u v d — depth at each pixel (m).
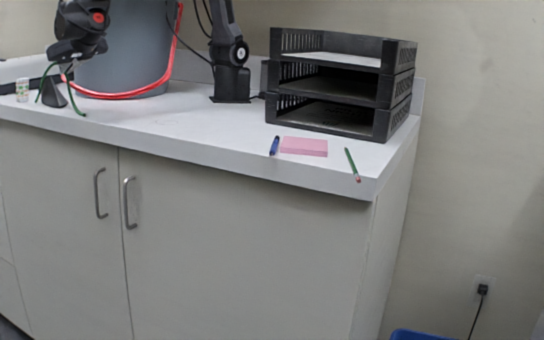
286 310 0.798
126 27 1.024
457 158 1.191
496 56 1.078
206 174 0.792
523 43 1.035
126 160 0.862
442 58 1.141
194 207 0.821
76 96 1.111
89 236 0.970
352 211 0.701
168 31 1.135
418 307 1.343
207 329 0.891
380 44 1.122
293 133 0.871
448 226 1.246
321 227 0.729
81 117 0.885
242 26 1.348
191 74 1.428
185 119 0.920
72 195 0.960
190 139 0.777
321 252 0.740
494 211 1.179
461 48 1.113
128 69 1.066
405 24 1.158
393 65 0.799
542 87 1.042
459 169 1.196
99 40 0.842
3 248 1.186
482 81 1.111
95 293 1.020
